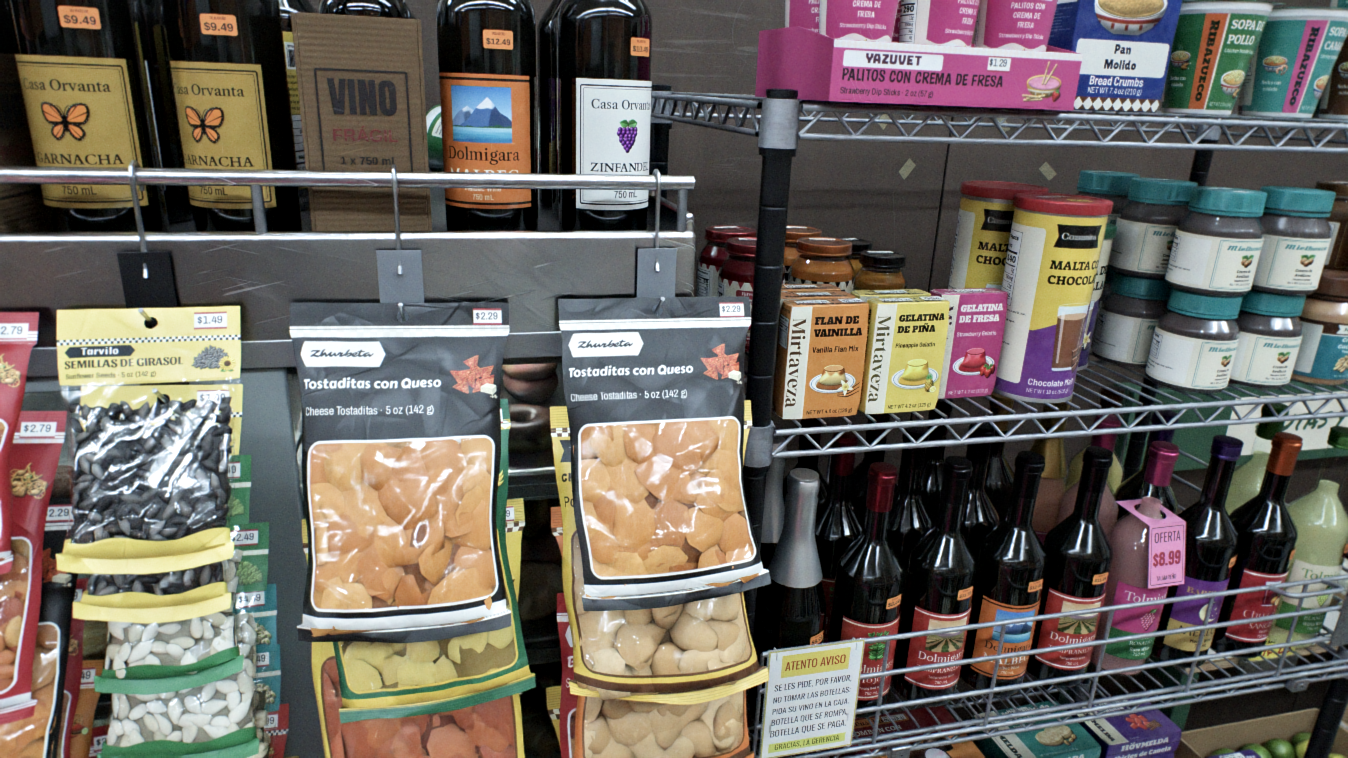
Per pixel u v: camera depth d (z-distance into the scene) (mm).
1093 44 783
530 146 689
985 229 934
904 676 1007
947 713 1416
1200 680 2088
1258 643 1107
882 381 831
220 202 629
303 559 704
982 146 1481
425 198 660
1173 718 1616
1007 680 1016
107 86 593
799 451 813
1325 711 1179
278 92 633
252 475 671
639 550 654
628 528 652
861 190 1452
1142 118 789
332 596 597
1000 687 971
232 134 616
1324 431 1827
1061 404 1169
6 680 567
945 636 969
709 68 1323
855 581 930
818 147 1408
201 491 581
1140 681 2034
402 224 661
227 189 626
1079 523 1002
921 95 711
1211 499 1043
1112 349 1021
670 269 693
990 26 744
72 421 578
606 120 678
